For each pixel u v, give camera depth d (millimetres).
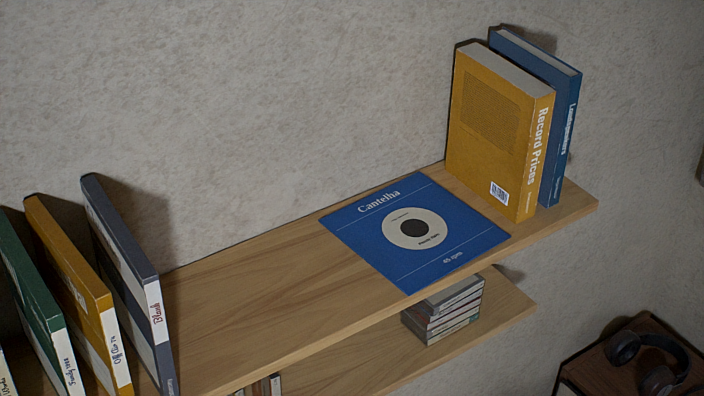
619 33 1394
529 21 1243
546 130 1100
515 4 1206
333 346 1343
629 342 1840
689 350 1931
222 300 1048
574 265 1717
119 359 839
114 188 972
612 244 1772
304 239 1140
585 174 1558
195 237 1084
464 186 1237
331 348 1340
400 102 1174
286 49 1013
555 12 1267
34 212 878
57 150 900
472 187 1226
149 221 1027
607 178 1615
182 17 907
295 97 1061
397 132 1202
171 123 972
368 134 1170
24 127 862
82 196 951
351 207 1190
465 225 1165
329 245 1132
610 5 1339
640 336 1902
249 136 1051
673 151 1726
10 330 983
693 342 2014
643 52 1467
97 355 873
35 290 787
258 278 1080
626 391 1836
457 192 1226
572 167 1519
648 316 2019
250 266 1097
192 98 971
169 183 1015
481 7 1169
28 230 929
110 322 807
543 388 1948
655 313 2097
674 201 1852
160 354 870
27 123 861
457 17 1152
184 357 974
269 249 1123
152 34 897
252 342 996
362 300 1054
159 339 857
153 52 909
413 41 1128
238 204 1098
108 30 863
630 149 1612
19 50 814
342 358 1324
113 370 841
